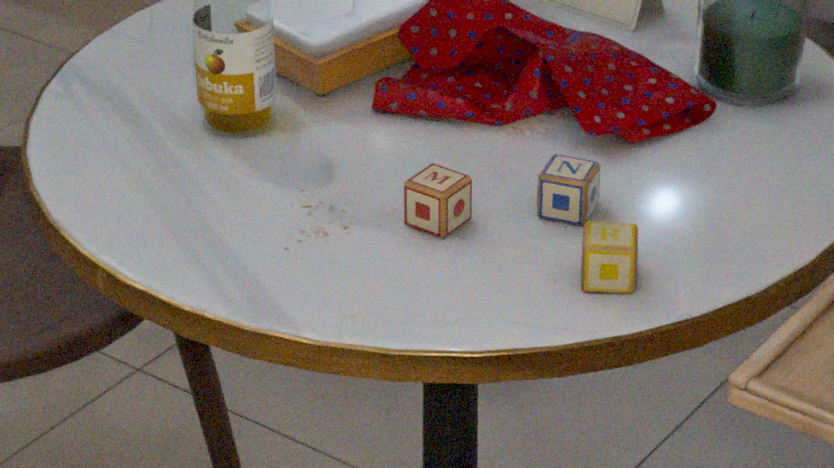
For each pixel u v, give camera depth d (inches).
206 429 81.13
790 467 92.61
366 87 60.24
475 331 49.06
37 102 60.24
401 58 61.35
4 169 80.07
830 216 53.68
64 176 55.70
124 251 52.30
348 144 57.21
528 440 94.47
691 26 63.79
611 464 92.88
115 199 54.61
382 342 48.69
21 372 69.31
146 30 63.70
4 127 121.41
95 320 70.66
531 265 51.64
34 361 69.33
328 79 59.29
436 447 64.16
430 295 50.45
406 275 51.25
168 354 100.62
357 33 59.48
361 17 62.35
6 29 133.13
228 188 55.09
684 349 49.93
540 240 52.69
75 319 70.75
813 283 52.19
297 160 56.42
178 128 58.08
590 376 98.89
